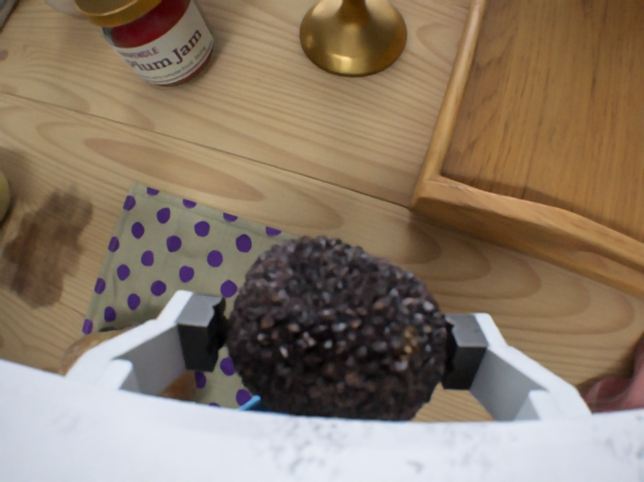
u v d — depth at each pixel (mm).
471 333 92
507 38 253
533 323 224
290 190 251
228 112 266
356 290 83
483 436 53
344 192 249
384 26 252
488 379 87
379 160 251
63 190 266
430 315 85
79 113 278
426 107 256
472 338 90
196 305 96
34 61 295
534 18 256
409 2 273
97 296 247
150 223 254
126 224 255
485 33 255
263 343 83
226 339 103
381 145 253
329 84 264
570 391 69
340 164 252
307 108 261
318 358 80
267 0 283
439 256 237
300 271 86
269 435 52
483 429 54
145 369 81
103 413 51
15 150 278
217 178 257
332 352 78
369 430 54
